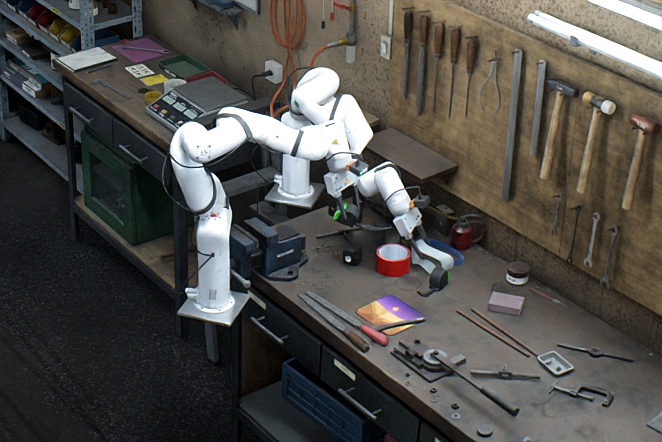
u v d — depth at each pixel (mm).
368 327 3866
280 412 4526
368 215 4522
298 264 4219
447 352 3771
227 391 4976
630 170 3582
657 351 3723
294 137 3833
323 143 3853
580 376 3626
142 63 5679
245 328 4845
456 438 3462
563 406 3505
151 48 5822
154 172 5162
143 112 5235
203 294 3984
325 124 3934
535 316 3916
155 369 5119
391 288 4097
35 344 5290
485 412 3504
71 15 5979
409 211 4177
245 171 5561
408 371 3695
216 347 5108
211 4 5368
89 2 5981
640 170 3616
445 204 4460
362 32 4667
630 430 3387
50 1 6148
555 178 3923
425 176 4242
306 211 5220
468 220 4371
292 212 5311
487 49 4074
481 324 3877
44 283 5710
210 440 4707
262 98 5125
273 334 4142
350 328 3906
